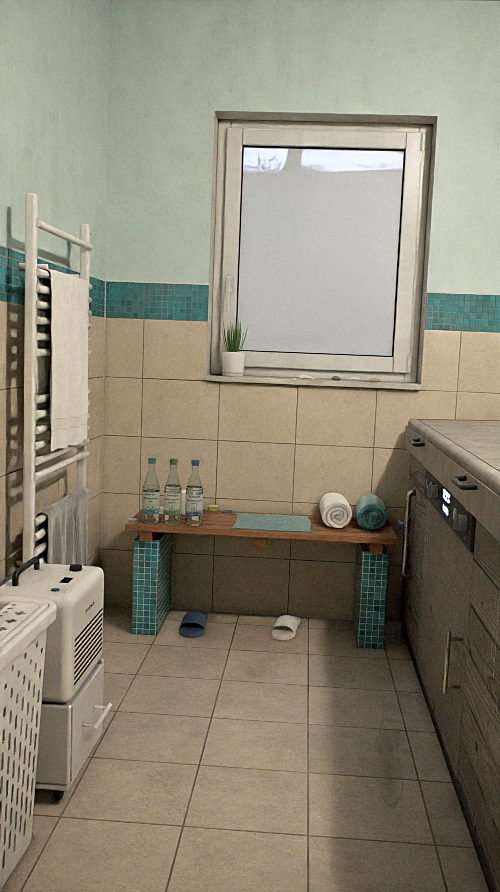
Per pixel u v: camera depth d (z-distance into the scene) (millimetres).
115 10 3398
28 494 2422
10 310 2425
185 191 3461
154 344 3539
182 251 3490
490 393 3473
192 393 3552
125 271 3514
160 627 3408
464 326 3448
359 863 1895
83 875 1813
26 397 2390
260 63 3384
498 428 3037
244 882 1812
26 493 2422
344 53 3359
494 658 1824
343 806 2130
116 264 3514
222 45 3386
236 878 1824
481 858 1892
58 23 2746
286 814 2083
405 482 3536
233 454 3571
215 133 3476
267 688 2850
